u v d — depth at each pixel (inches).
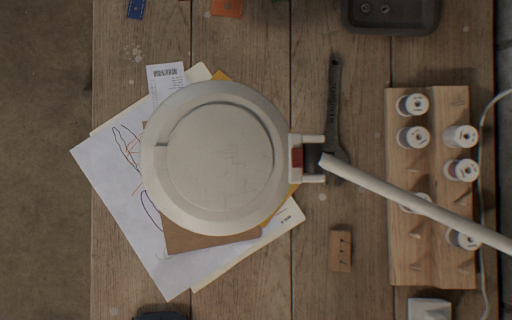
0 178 79.88
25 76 80.37
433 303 48.31
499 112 51.30
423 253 49.23
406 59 50.36
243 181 34.64
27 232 79.62
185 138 34.73
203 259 49.71
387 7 49.98
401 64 50.35
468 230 34.70
